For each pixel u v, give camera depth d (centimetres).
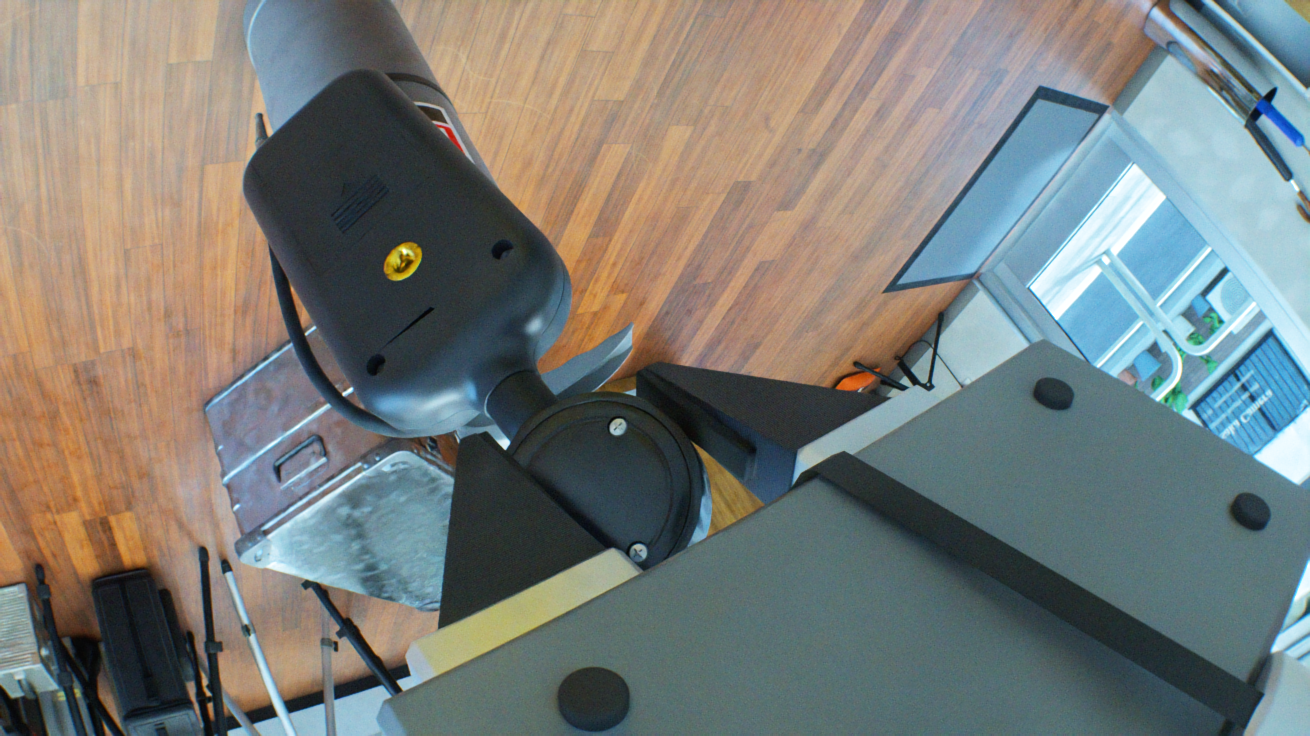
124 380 131.7
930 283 302.7
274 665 279.0
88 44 81.7
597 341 212.3
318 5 84.7
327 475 137.5
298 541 141.5
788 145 184.6
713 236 200.2
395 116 18.3
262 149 19.4
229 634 238.3
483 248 15.8
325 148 18.6
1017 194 277.2
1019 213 293.2
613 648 7.2
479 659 7.0
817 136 187.3
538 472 13.9
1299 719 5.2
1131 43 228.3
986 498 9.0
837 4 152.3
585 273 185.5
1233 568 7.8
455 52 118.9
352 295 16.3
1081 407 10.6
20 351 110.7
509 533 10.9
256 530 135.1
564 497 13.6
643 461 13.4
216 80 98.8
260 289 135.7
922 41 175.8
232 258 126.3
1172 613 7.3
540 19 122.0
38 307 107.2
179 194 109.9
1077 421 10.3
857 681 6.9
